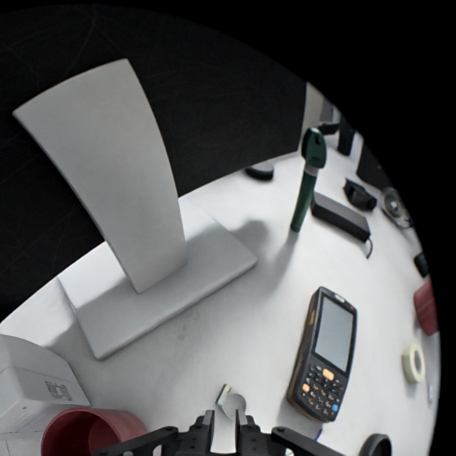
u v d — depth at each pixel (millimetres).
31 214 136
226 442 183
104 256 294
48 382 214
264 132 74
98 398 269
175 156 114
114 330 259
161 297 238
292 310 166
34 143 84
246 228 208
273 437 78
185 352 228
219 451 184
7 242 150
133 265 204
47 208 136
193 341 226
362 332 101
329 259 134
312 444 53
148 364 247
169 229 171
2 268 172
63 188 124
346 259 114
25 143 82
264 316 186
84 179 110
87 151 91
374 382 83
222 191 233
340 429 108
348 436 98
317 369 125
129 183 120
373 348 88
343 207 89
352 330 100
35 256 177
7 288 198
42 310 355
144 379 246
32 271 192
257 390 178
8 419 179
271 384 170
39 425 232
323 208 117
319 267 144
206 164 124
